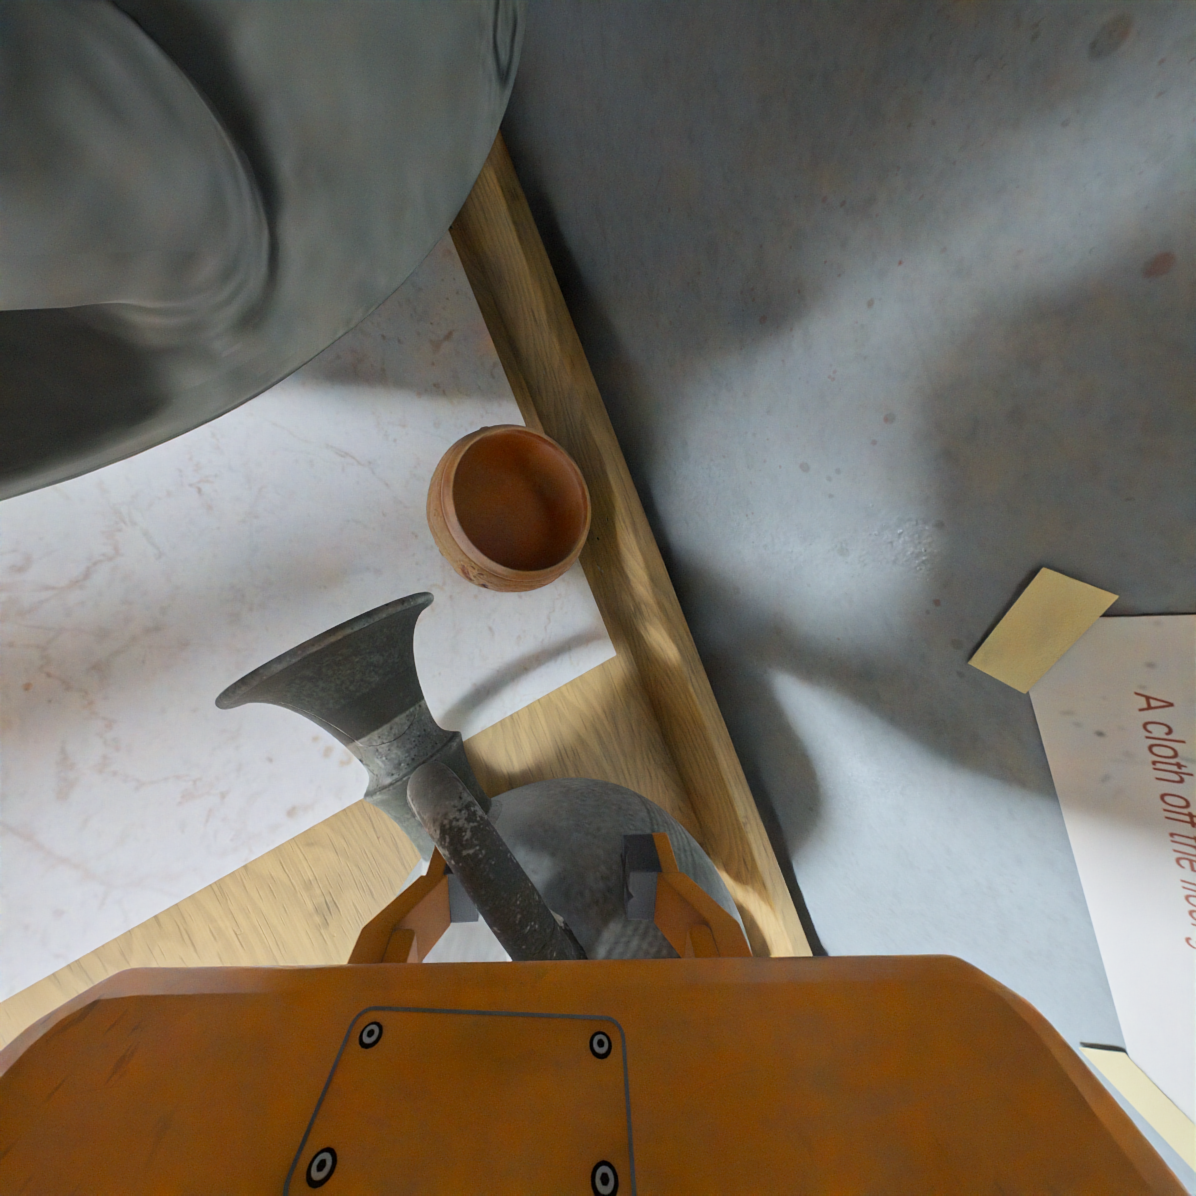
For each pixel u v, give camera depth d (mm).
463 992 92
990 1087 80
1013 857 188
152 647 203
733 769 284
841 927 290
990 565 158
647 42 187
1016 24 114
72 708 190
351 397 251
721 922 116
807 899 308
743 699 286
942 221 137
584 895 146
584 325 279
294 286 77
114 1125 73
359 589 243
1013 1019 90
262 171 63
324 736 229
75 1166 69
